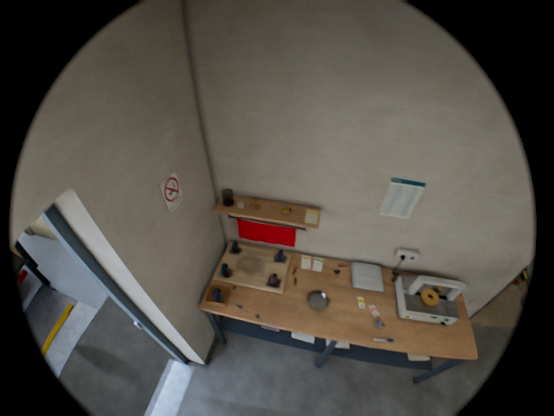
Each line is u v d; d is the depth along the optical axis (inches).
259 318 62.41
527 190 44.46
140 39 30.30
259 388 78.78
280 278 70.63
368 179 54.67
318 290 68.67
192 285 63.97
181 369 82.39
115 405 71.10
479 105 37.21
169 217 48.22
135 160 35.87
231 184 65.34
